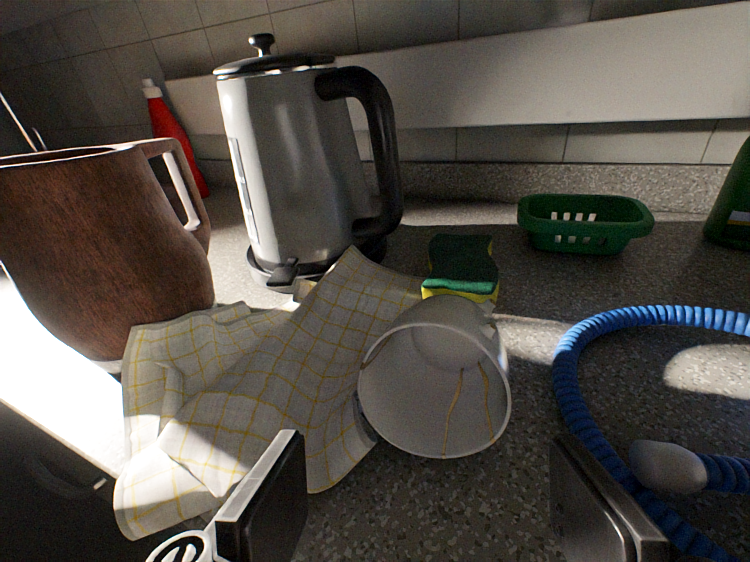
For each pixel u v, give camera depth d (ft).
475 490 0.607
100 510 3.459
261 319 1.080
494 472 0.629
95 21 2.214
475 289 0.980
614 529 0.223
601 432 0.629
